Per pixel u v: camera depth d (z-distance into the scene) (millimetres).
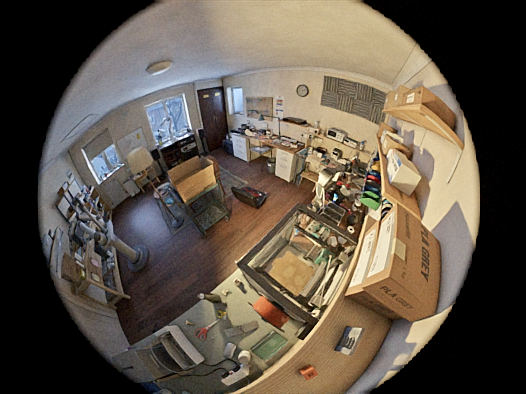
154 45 270
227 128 4146
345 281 229
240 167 3298
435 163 163
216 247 1799
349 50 468
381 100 1028
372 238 243
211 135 3849
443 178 115
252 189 2499
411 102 157
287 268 663
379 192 841
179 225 2033
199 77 2110
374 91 1027
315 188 2672
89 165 1340
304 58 1086
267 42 692
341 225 978
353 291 181
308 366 95
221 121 3821
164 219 2143
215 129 3832
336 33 287
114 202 2277
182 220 2110
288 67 1699
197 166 1621
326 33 336
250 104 2917
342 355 96
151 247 1707
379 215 632
